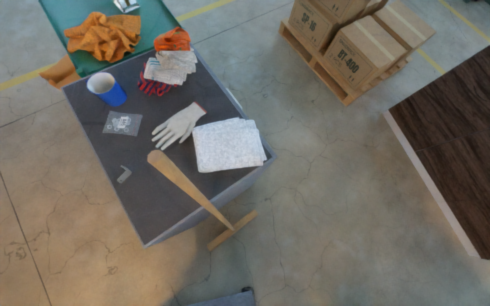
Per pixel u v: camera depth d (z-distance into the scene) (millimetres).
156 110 692
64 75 1324
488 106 1183
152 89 692
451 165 1460
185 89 731
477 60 1169
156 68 678
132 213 578
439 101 1412
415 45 1617
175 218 586
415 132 1638
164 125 659
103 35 852
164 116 688
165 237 657
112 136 646
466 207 1448
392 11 1727
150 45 928
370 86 1841
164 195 604
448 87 1339
